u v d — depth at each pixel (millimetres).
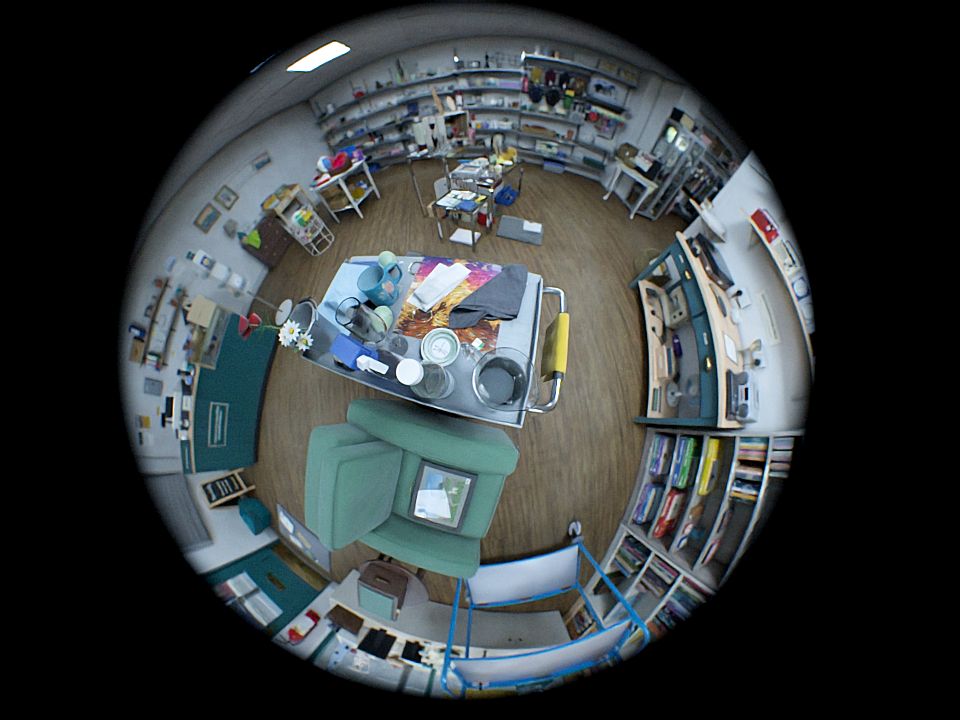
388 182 2293
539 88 793
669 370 865
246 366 1109
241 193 901
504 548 888
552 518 933
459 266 492
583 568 704
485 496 694
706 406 444
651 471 806
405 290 512
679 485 499
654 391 947
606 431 1079
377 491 539
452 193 1272
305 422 1270
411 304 495
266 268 2004
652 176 985
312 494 405
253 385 1203
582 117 985
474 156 2370
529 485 1037
